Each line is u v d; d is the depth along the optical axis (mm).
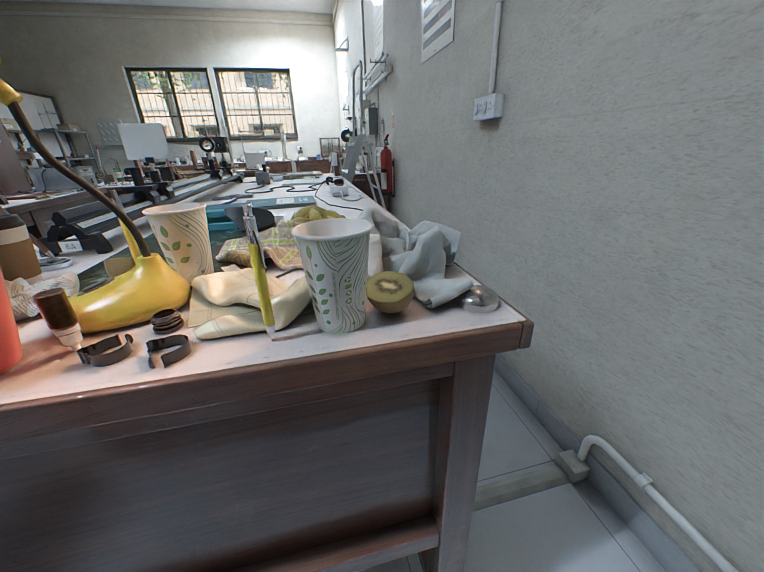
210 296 390
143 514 396
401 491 503
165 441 361
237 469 403
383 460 463
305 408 390
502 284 1422
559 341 1108
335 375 300
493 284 1497
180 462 378
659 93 700
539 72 1048
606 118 834
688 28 631
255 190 1539
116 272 432
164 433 356
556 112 998
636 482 838
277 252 507
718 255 631
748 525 627
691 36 628
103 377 270
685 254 689
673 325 731
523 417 1284
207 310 377
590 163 900
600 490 987
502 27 1204
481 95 1404
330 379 301
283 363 284
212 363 285
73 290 405
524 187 1195
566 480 1032
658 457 801
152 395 264
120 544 408
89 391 255
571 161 965
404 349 308
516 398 1381
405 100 2440
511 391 1421
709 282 651
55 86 5595
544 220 1111
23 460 328
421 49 2001
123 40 5574
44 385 262
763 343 578
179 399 271
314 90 6582
